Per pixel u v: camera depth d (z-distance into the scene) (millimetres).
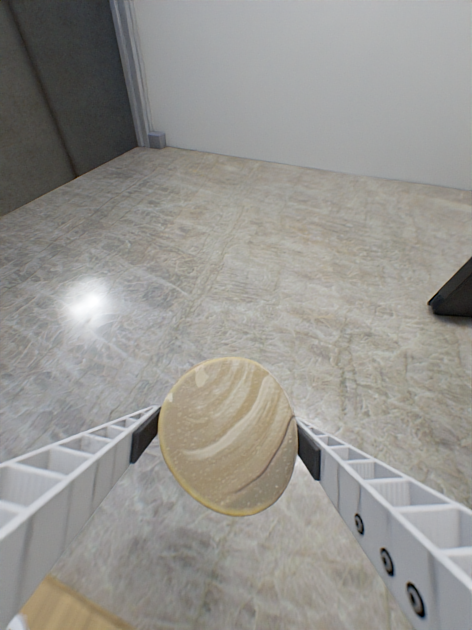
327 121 599
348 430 235
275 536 185
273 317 325
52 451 59
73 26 993
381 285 371
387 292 362
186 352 287
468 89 495
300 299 348
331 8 482
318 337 305
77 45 1033
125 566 173
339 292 359
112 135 1252
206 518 191
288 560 177
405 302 349
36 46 1084
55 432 228
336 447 75
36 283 355
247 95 616
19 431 228
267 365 278
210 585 168
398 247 438
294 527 189
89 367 271
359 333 311
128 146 1265
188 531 186
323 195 569
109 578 169
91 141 1311
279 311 332
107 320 314
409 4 450
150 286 357
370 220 499
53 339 294
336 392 259
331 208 528
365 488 52
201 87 637
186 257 404
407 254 425
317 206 533
